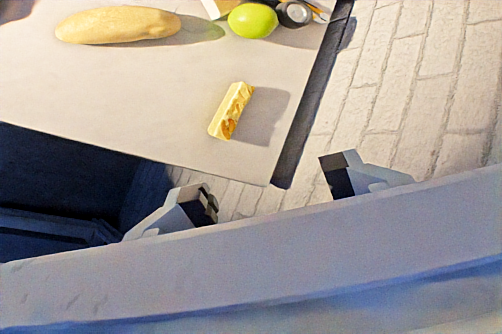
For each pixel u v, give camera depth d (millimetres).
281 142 668
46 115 489
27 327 96
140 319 90
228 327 82
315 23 681
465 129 466
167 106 568
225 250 104
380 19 669
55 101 492
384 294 78
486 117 446
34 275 118
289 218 108
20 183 1277
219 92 605
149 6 536
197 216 156
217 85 602
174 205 151
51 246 1114
